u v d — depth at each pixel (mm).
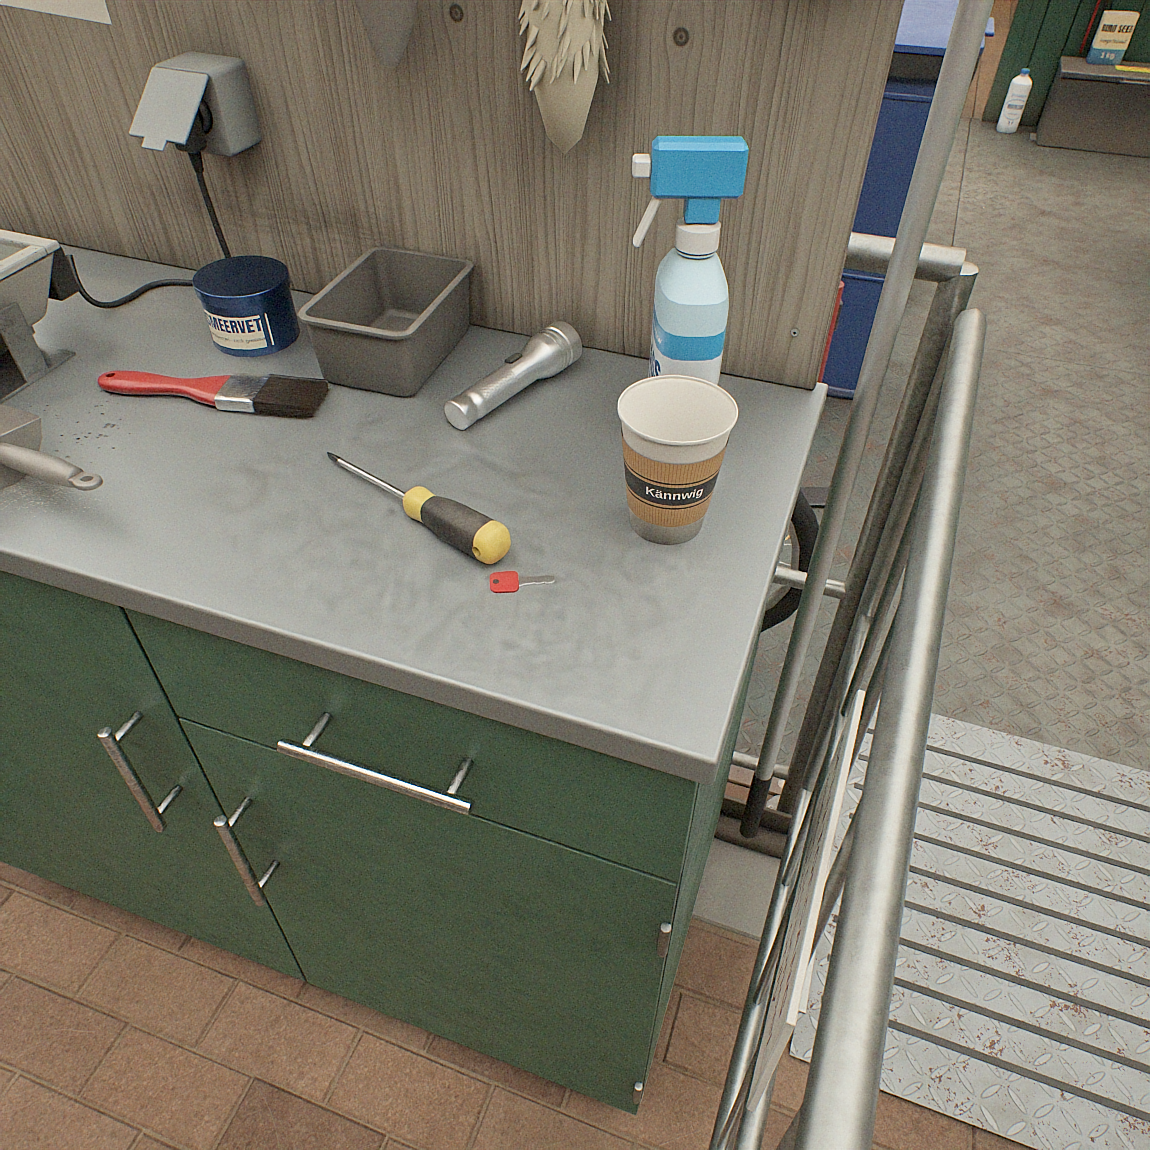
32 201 1081
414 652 638
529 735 655
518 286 928
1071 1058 1278
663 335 725
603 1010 957
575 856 753
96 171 1018
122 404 861
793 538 1595
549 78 714
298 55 846
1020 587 1980
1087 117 3881
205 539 723
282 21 830
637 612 669
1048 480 2260
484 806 750
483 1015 1102
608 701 609
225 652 728
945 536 596
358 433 832
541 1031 1068
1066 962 1375
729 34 713
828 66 704
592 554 715
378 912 995
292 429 835
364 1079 1257
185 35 873
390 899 958
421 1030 1303
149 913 1310
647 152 794
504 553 698
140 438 822
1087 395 2545
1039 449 2355
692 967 1372
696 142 652
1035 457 2329
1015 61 4057
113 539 722
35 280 875
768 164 766
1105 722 1717
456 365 920
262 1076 1261
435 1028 1205
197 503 756
